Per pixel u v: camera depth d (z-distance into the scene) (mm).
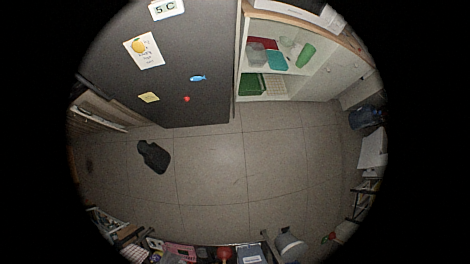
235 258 671
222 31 223
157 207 911
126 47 187
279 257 449
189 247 670
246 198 953
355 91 848
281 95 1057
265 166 1011
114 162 984
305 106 1133
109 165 972
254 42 692
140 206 899
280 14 288
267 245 703
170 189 958
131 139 1045
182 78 389
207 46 267
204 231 875
